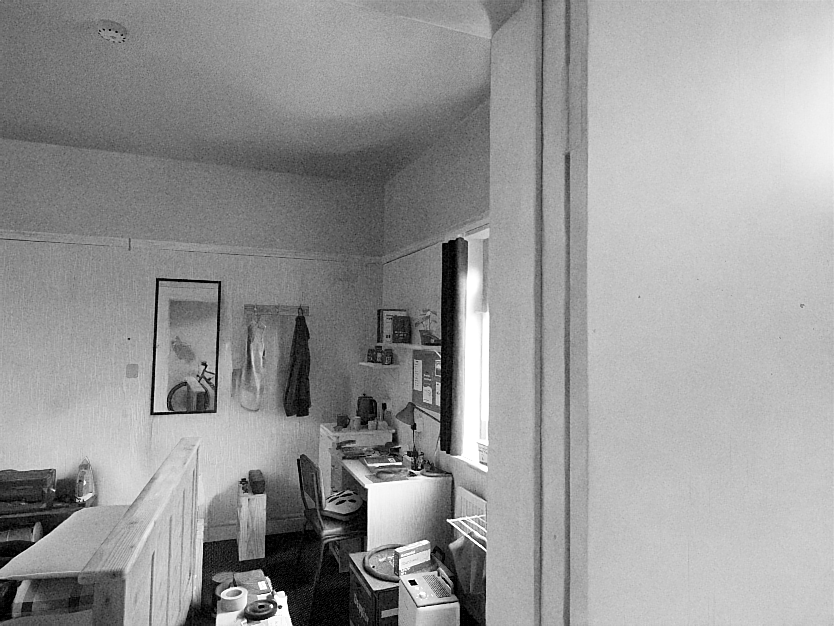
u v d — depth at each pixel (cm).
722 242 56.6
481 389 308.3
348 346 436.5
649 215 55.4
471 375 306.3
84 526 224.4
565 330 58.8
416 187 382.2
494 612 70.6
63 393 362.2
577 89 56.8
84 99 294.2
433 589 227.4
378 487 290.1
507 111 71.8
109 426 371.4
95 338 370.5
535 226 62.9
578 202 56.1
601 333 53.8
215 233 402.4
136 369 379.0
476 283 310.0
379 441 392.3
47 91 285.0
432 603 216.4
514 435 67.5
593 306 53.8
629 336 54.3
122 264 378.6
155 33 227.8
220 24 220.3
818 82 59.6
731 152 57.3
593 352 53.6
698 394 55.3
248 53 242.9
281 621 196.8
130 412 376.2
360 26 220.2
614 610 52.6
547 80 63.3
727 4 58.1
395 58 245.2
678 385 55.0
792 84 59.0
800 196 58.5
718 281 56.3
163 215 389.7
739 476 55.6
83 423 365.7
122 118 319.8
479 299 310.3
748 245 57.1
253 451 405.8
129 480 374.5
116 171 379.6
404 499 295.3
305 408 411.1
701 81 57.1
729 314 56.3
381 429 395.1
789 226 58.1
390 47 235.9
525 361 63.6
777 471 56.4
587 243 54.1
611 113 55.2
